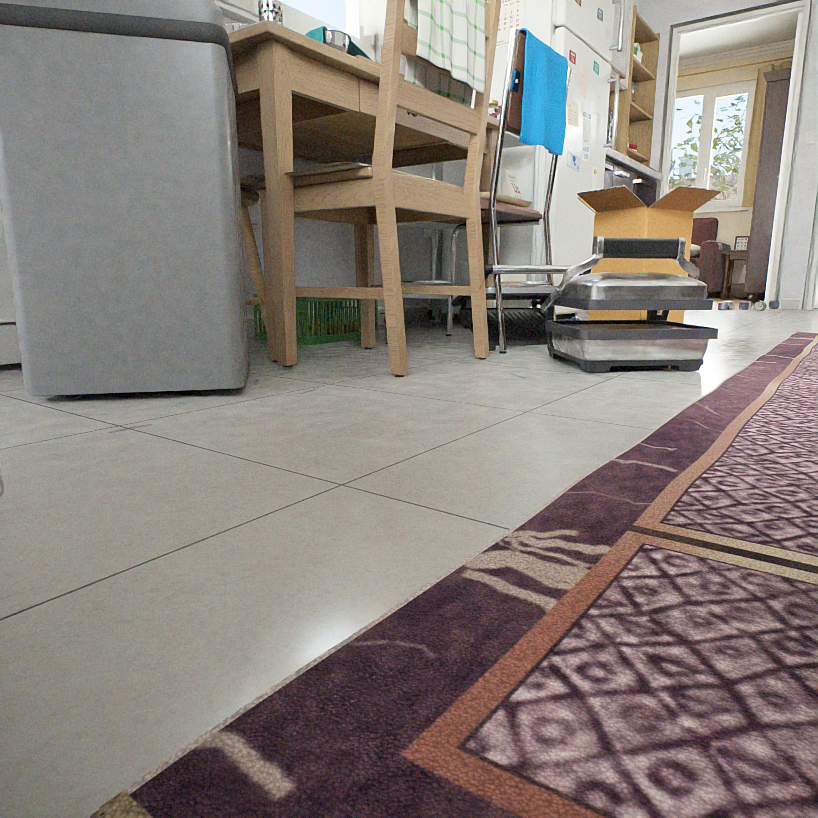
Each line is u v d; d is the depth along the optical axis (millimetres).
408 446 805
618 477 665
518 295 1794
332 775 267
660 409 1036
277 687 324
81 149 996
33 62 957
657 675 334
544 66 1736
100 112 992
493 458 753
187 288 1077
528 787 261
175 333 1087
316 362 1589
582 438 848
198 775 266
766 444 799
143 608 411
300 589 436
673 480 656
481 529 541
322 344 2010
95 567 468
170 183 1037
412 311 3010
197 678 339
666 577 444
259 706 309
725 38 6195
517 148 2772
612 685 326
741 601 411
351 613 405
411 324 2866
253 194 1582
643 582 436
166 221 1047
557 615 393
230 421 940
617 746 284
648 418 970
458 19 1355
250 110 1796
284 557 486
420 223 2640
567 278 1476
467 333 2419
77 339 1052
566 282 1485
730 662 346
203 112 1027
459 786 261
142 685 334
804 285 4303
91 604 416
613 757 277
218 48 1018
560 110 1870
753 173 6549
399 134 1859
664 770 270
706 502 592
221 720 307
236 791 258
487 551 485
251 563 476
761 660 348
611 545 496
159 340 1083
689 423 913
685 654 353
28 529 538
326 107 1630
